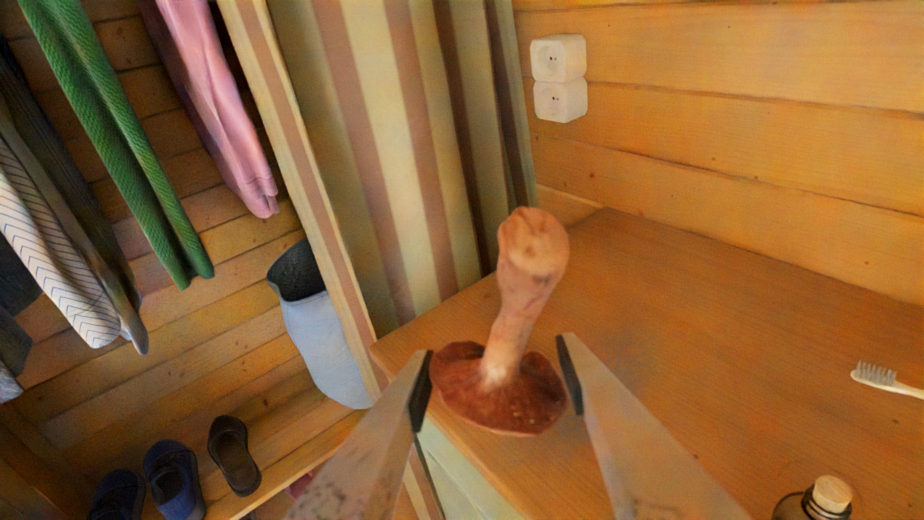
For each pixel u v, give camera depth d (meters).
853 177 0.450
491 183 0.782
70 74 0.502
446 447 0.501
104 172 0.967
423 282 0.671
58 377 1.035
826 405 0.371
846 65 0.416
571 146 0.730
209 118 0.673
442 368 0.125
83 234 0.651
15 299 0.743
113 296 0.642
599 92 0.644
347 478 0.081
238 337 1.275
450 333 0.517
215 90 0.596
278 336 1.353
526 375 0.126
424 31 0.520
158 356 1.159
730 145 0.533
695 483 0.068
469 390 0.116
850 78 0.418
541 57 0.653
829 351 0.417
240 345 1.286
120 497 1.033
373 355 0.512
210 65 0.575
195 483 1.088
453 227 0.635
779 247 0.539
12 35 0.813
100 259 0.680
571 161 0.744
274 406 1.314
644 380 0.422
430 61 0.536
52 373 1.025
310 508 0.074
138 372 1.141
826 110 0.444
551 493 0.346
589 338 0.478
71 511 0.989
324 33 0.502
